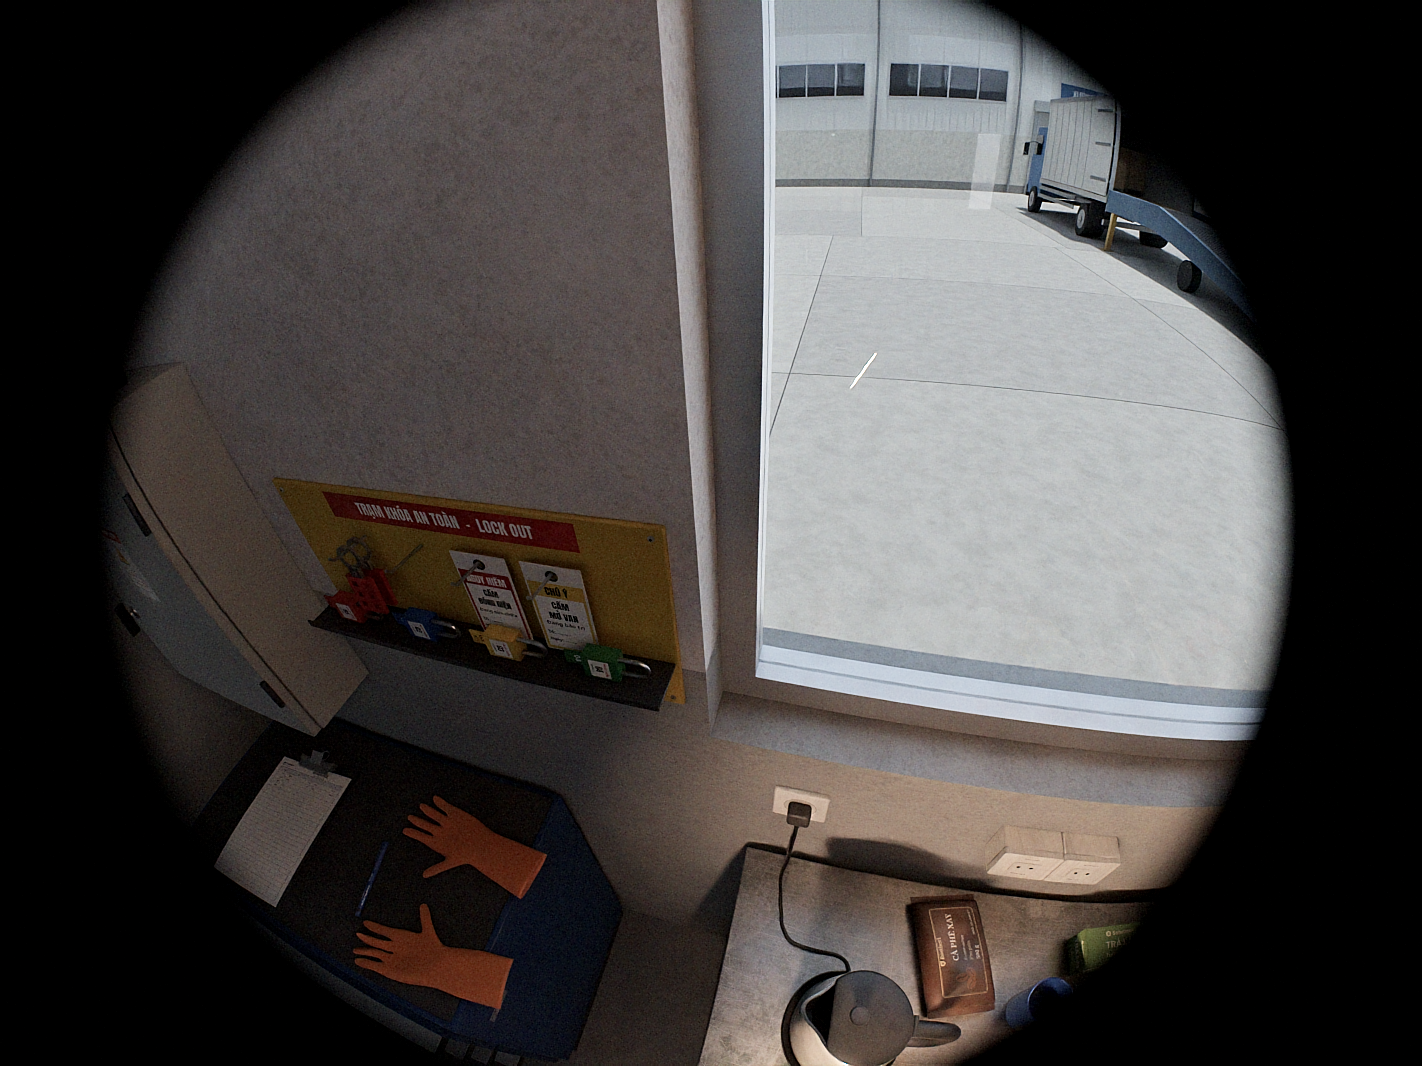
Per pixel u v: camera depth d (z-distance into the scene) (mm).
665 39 284
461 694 876
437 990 733
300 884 858
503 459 516
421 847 930
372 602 668
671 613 579
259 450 623
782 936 794
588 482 504
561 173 339
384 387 500
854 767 688
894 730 723
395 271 417
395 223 390
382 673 925
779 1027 688
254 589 704
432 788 1027
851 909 818
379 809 990
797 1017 637
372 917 822
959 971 681
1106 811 615
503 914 839
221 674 800
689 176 362
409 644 680
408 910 837
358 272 426
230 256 448
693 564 534
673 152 325
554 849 1005
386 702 1010
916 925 767
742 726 745
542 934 980
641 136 313
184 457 584
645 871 1227
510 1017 863
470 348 446
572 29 281
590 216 353
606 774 913
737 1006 716
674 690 672
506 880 869
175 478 575
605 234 358
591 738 839
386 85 323
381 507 605
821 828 829
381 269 419
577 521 530
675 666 634
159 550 571
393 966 751
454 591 670
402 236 396
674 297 374
